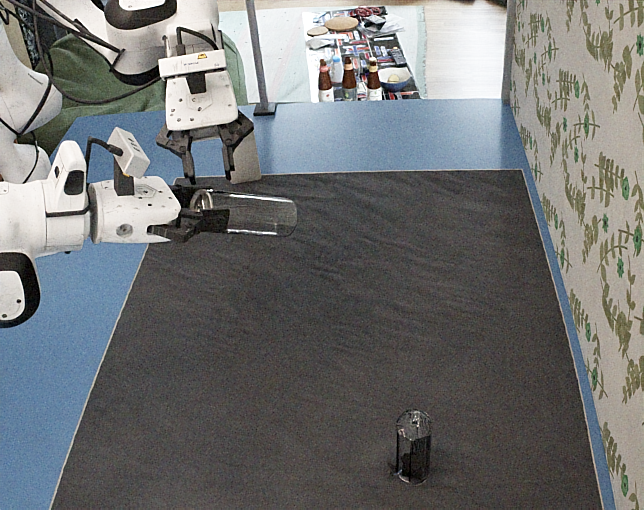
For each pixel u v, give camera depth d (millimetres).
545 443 995
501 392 1080
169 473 1010
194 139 945
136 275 1379
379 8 3591
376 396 1099
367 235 1418
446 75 3762
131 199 790
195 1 961
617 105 909
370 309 1253
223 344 1214
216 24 980
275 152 1700
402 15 4508
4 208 700
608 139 961
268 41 4325
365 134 1732
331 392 1113
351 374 1139
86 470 1020
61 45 3467
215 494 978
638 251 847
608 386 970
